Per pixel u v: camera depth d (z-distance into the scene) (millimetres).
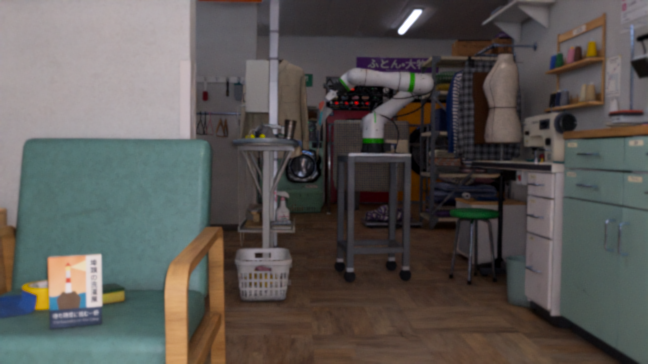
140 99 1762
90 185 1625
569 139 2526
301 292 3262
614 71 3061
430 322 2693
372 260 4275
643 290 1929
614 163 2123
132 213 1618
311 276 3694
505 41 6180
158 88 1763
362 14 7646
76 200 1616
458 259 4342
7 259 1628
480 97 4119
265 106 4211
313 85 9112
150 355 1155
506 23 4379
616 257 2102
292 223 3874
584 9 3392
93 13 1744
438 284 3493
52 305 1207
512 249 4181
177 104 1768
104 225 1608
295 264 4092
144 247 1604
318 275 3727
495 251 4176
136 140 1660
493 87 3811
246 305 2967
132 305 1411
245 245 4916
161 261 1599
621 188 2074
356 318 2751
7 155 1750
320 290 3315
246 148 3442
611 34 3092
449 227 6279
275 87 4303
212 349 1704
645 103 2780
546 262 2617
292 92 4520
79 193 1620
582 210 2366
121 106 1760
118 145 1649
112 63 1753
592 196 2285
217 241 1644
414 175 9251
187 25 1759
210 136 5834
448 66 6593
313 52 9091
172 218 1621
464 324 2663
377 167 7581
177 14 1756
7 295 1485
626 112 2361
